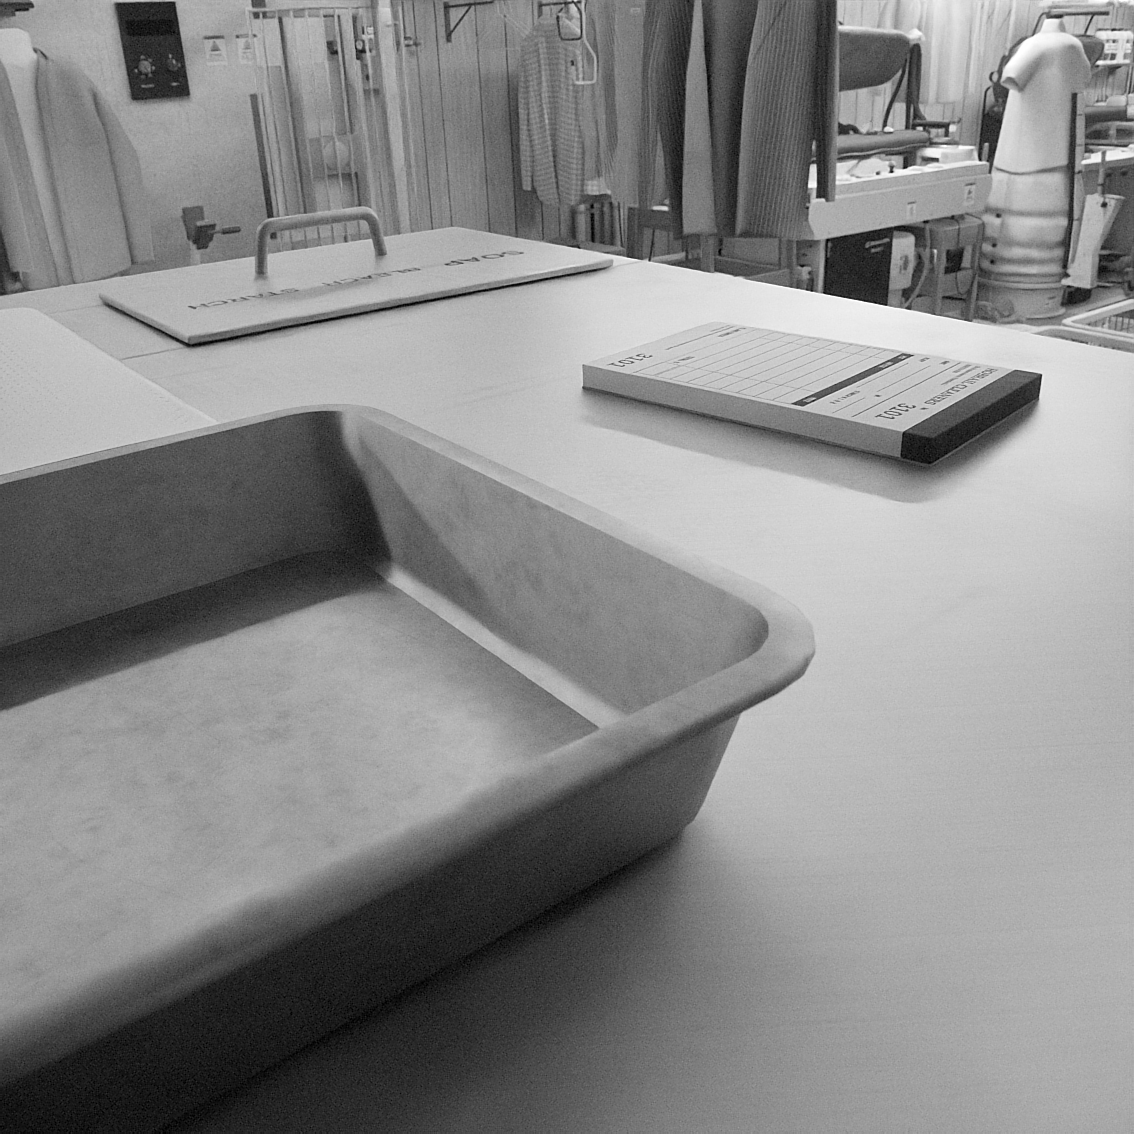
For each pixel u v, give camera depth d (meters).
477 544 0.296
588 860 0.201
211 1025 0.156
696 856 0.218
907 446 0.409
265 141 3.357
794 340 0.537
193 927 0.143
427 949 0.182
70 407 0.515
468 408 0.495
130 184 3.410
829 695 0.269
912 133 5.522
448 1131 0.163
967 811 0.227
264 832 0.224
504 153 4.923
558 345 0.593
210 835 0.224
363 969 0.173
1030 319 5.939
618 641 0.253
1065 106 5.533
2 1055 0.124
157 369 0.581
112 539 0.319
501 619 0.290
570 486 0.403
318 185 3.619
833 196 2.855
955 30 5.654
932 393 0.451
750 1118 0.163
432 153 4.706
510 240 0.881
